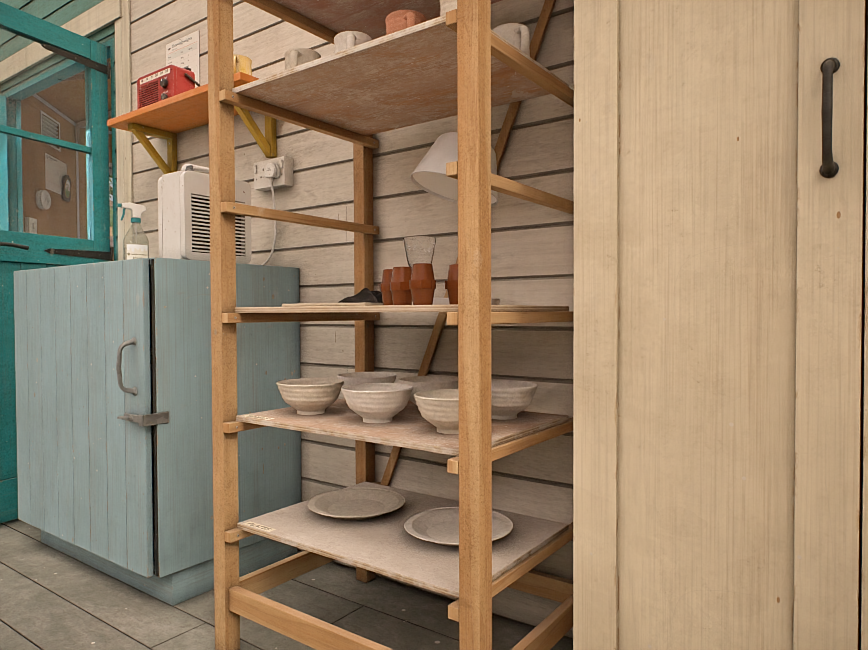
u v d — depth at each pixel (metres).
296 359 1.938
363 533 1.322
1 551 1.999
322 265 1.889
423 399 1.145
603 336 0.959
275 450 1.875
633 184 0.935
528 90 1.357
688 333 0.893
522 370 1.497
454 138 1.306
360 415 1.290
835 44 0.776
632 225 0.937
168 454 1.596
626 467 0.950
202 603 1.635
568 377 1.428
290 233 1.970
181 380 1.623
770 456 0.835
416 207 1.675
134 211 2.224
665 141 0.906
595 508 0.972
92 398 1.721
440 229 1.630
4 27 2.249
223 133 1.362
